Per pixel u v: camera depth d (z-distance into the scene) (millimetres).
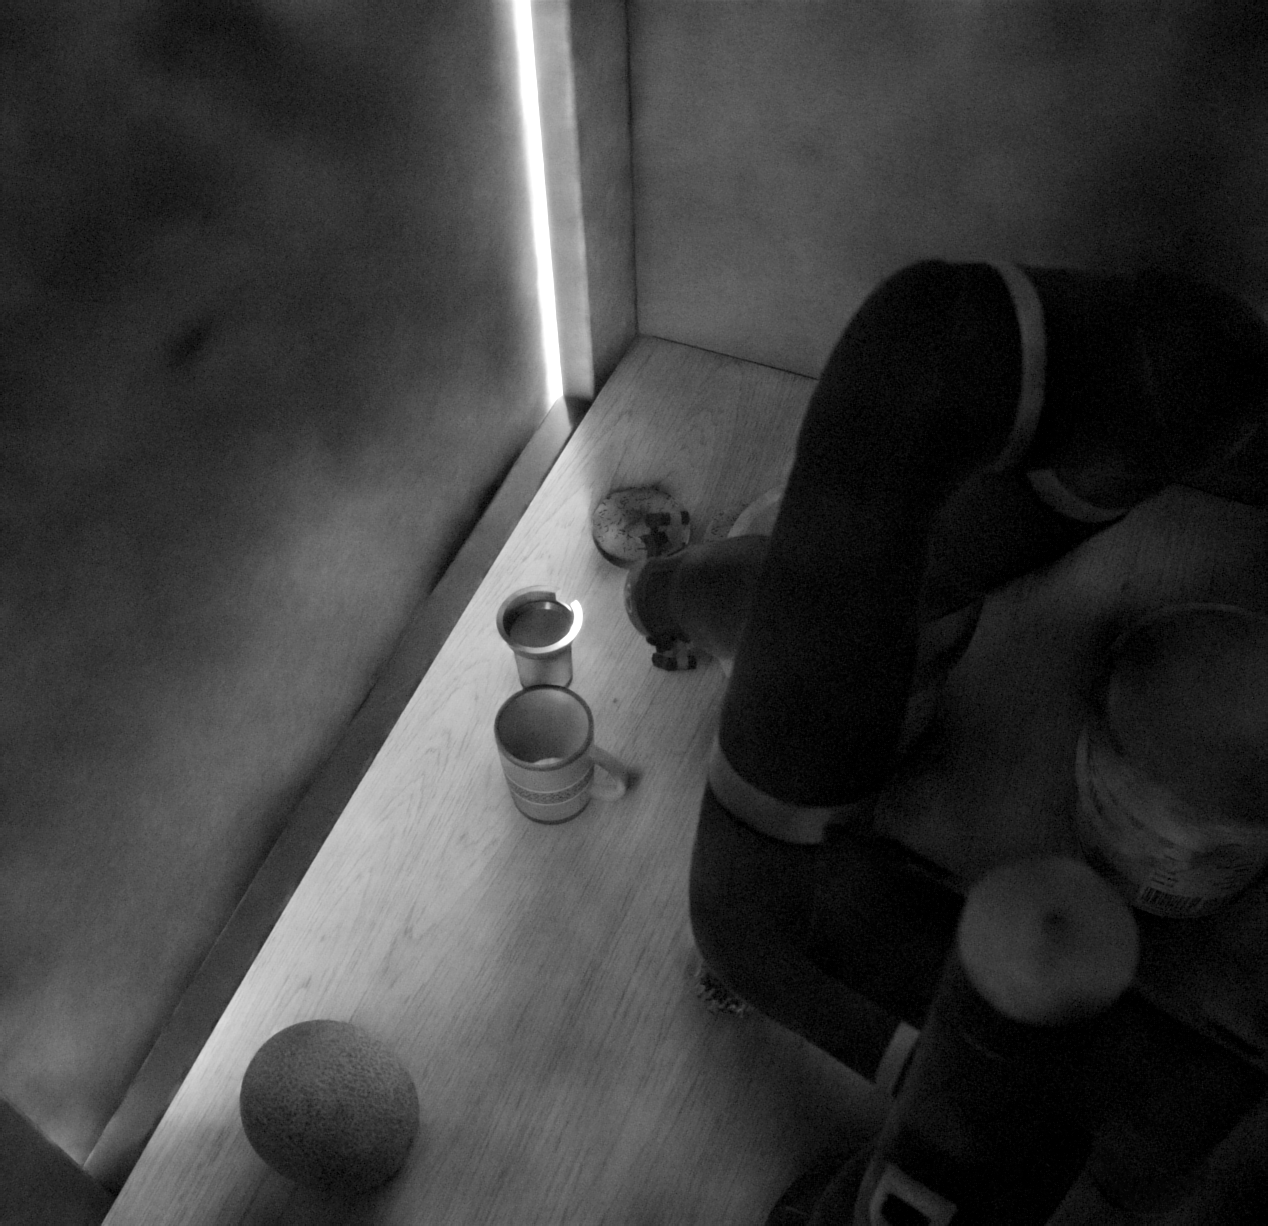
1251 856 1189
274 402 1173
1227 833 1134
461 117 1321
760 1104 1208
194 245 1004
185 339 1030
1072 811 1373
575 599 1552
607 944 1306
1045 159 1398
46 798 1024
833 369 718
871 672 776
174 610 1122
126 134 893
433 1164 1182
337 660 1420
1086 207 1419
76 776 1054
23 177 816
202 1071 1235
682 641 1291
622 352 1782
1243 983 1251
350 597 1408
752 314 1713
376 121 1183
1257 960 1264
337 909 1334
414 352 1382
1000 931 629
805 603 762
